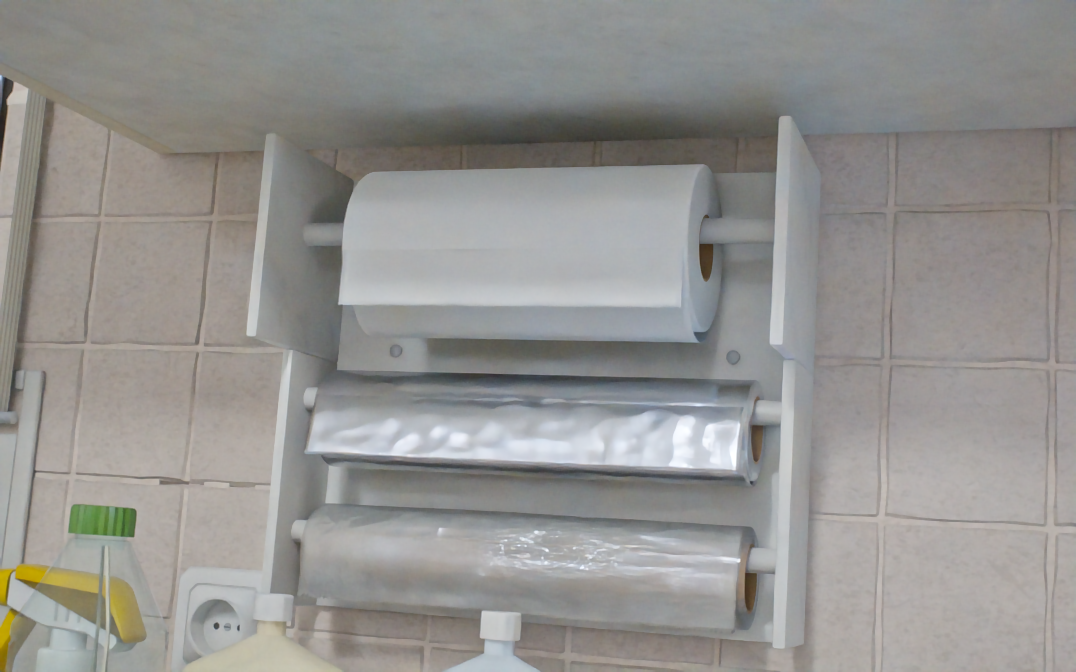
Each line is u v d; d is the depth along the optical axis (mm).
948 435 910
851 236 950
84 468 1102
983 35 772
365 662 1005
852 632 907
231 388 1074
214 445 1071
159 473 1081
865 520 919
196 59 896
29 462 1111
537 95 922
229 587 1036
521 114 964
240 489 1060
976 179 932
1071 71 817
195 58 894
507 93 922
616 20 785
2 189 1171
